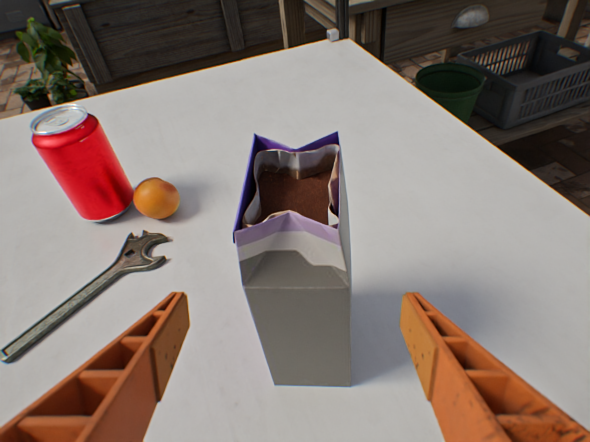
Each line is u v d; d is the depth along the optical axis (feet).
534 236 1.311
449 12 3.046
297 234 0.689
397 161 1.653
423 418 0.952
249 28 6.751
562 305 1.127
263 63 2.448
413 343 0.379
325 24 3.884
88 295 1.275
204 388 1.051
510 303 1.146
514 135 4.564
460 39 3.238
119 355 0.324
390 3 2.764
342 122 1.899
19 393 1.086
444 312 1.145
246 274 0.721
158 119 2.076
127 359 0.329
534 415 0.245
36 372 1.126
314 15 4.062
